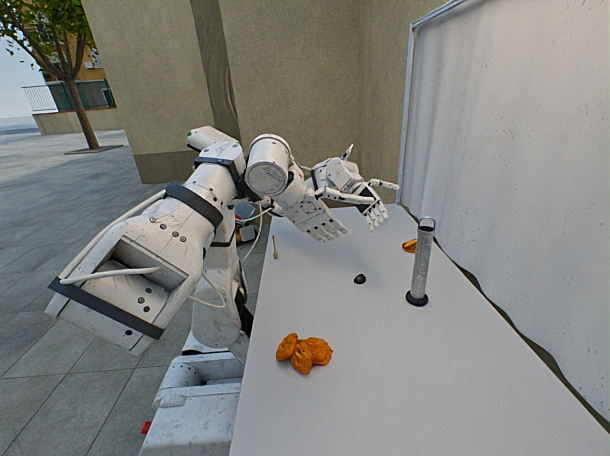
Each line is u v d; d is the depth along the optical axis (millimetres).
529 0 677
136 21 4210
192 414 1007
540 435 554
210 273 864
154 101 4694
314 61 2590
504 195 809
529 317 743
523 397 621
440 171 1176
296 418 616
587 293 599
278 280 1069
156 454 953
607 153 528
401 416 604
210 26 2446
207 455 965
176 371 1172
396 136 1786
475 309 865
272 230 1457
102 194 4903
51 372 1665
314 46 2538
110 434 1329
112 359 1718
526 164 720
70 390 1550
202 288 838
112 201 4509
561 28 600
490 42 810
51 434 1348
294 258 1200
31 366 1715
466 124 956
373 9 2049
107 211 4105
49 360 1746
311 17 2443
